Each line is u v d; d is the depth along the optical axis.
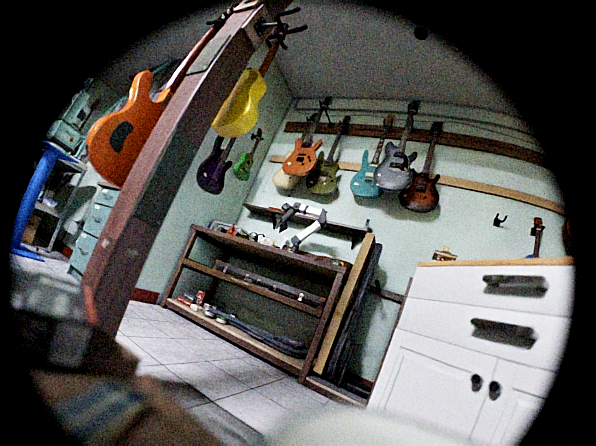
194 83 0.690
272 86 2.567
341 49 2.084
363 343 1.970
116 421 0.195
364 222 2.216
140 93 0.715
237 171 2.403
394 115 2.262
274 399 1.149
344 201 2.340
